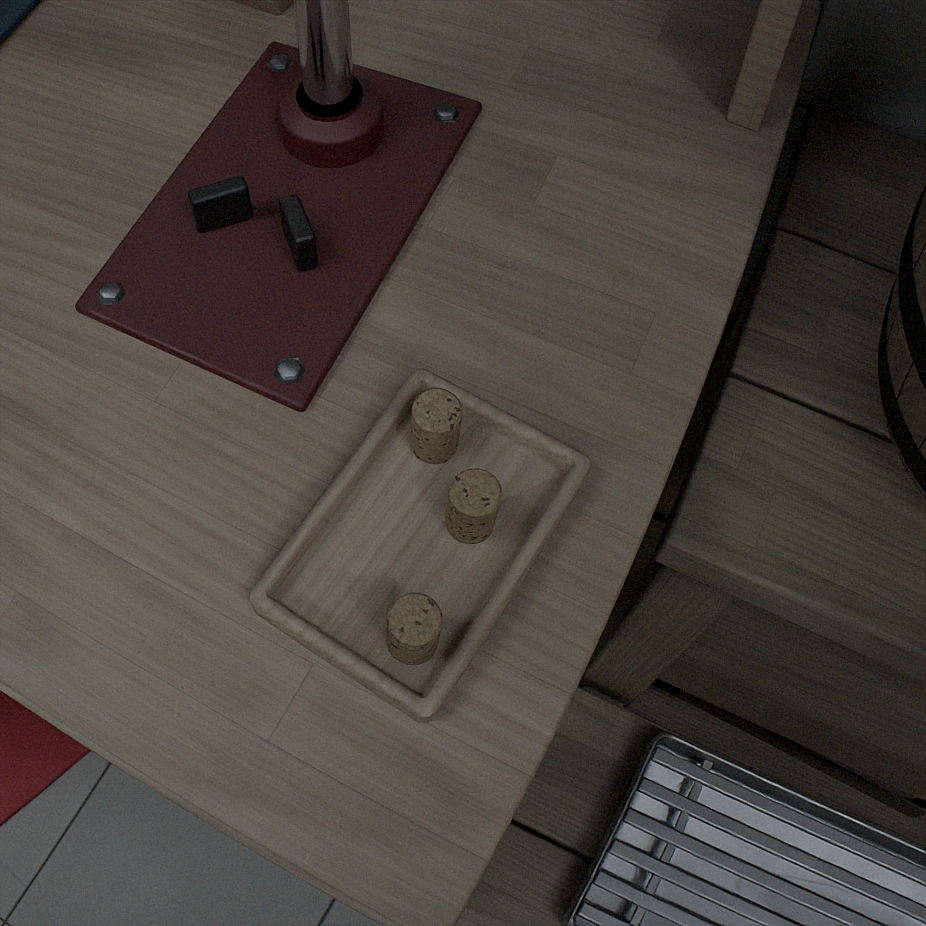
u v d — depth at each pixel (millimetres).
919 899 629
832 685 602
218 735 459
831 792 931
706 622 606
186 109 676
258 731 456
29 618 509
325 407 538
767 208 818
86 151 674
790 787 710
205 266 593
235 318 570
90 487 542
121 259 609
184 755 457
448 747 433
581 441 496
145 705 474
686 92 598
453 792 422
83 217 644
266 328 562
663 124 588
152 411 559
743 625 612
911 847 631
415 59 658
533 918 710
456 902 396
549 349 527
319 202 601
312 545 489
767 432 552
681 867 698
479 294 554
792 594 501
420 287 564
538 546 454
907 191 612
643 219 556
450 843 411
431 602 426
